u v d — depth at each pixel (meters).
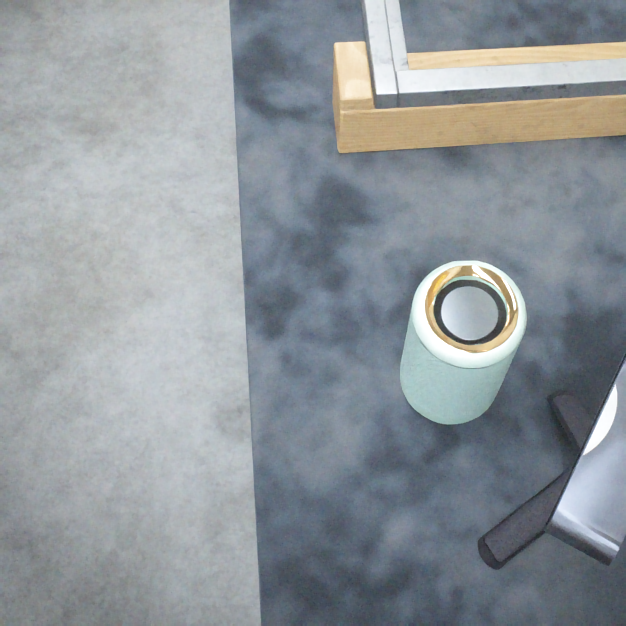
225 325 1.784
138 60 2.034
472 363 0.724
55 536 1.596
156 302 1.794
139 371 1.732
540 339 0.892
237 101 0.984
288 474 0.819
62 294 1.787
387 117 0.920
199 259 1.840
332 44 1.026
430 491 0.822
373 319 0.888
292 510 0.806
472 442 0.843
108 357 1.739
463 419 0.830
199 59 2.048
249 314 0.881
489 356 0.725
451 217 0.943
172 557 1.595
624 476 0.666
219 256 1.846
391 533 0.803
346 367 0.865
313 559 0.789
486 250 0.929
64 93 1.984
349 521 0.805
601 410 0.687
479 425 0.851
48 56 2.022
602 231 0.948
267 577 0.780
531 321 0.899
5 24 2.050
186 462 1.666
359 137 0.943
